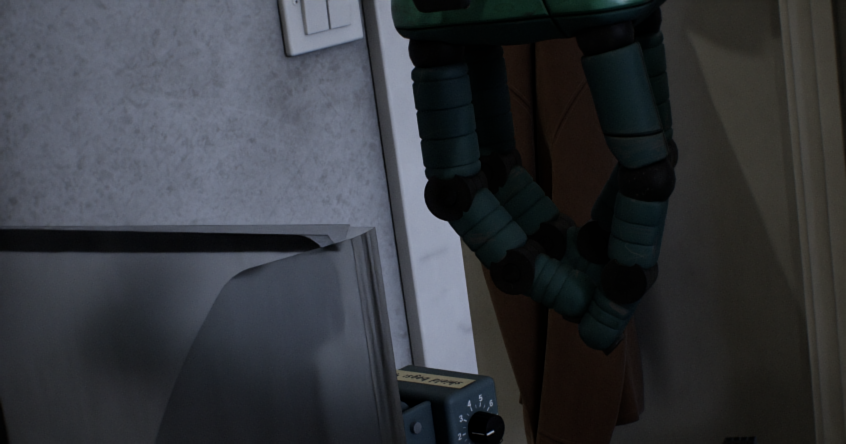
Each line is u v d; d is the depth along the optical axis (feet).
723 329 8.082
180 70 4.214
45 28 3.907
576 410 7.982
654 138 1.788
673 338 8.302
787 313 7.810
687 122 7.915
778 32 7.458
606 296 1.850
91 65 4.011
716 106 7.782
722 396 8.189
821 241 7.264
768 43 7.508
